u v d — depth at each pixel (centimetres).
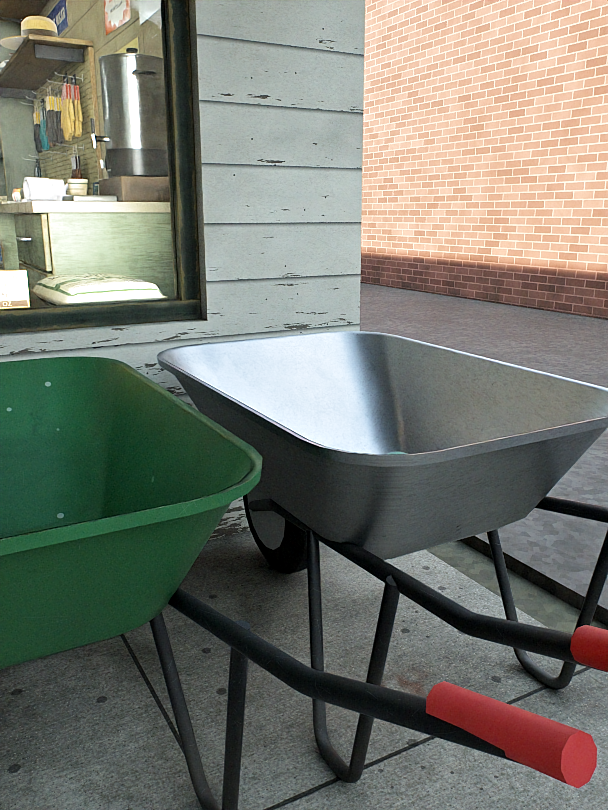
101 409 140.0
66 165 428.2
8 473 130.2
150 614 90.2
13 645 80.8
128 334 171.1
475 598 165.5
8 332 161.5
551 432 100.7
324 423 161.8
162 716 126.7
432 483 98.1
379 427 164.8
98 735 122.1
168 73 167.9
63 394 143.0
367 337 178.4
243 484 80.0
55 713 127.5
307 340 174.9
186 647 146.8
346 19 180.2
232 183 175.3
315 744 120.1
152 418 120.3
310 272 191.6
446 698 53.2
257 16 169.0
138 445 122.2
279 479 119.3
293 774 113.6
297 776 113.2
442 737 53.1
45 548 71.2
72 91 365.4
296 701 130.6
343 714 127.2
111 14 318.5
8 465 131.0
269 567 180.0
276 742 120.5
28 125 506.1
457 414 149.4
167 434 113.3
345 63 182.8
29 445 134.7
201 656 143.9
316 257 191.5
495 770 114.5
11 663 83.6
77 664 141.3
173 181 174.4
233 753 91.2
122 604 84.8
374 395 169.5
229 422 128.0
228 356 163.6
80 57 359.5
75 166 381.0
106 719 126.0
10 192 510.2
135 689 133.9
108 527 71.3
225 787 94.5
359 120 188.5
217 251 177.4
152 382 127.2
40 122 447.9
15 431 135.3
